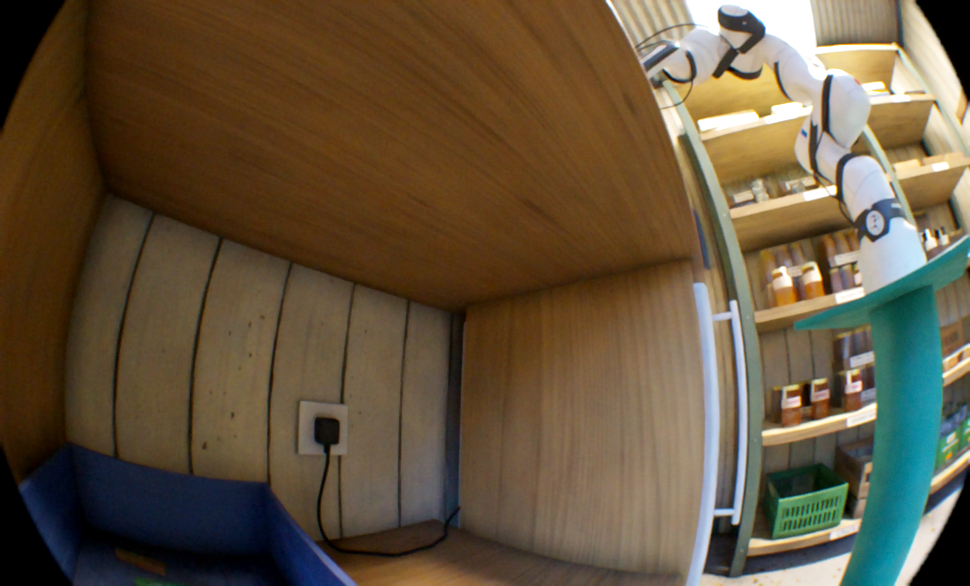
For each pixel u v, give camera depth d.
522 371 0.509
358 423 0.472
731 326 1.099
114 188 0.188
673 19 1.157
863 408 0.439
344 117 0.187
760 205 0.799
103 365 0.173
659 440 0.345
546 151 0.224
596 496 0.370
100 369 0.168
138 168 0.177
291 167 0.232
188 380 0.278
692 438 0.318
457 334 0.698
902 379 0.143
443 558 0.366
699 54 0.475
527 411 0.482
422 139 0.214
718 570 0.574
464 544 0.421
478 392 0.554
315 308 0.457
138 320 0.231
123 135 0.129
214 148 0.190
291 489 0.350
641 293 0.418
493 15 0.123
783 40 0.326
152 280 0.255
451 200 0.291
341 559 0.310
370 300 0.543
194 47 0.097
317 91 0.162
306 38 0.123
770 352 0.954
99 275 0.183
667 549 0.279
